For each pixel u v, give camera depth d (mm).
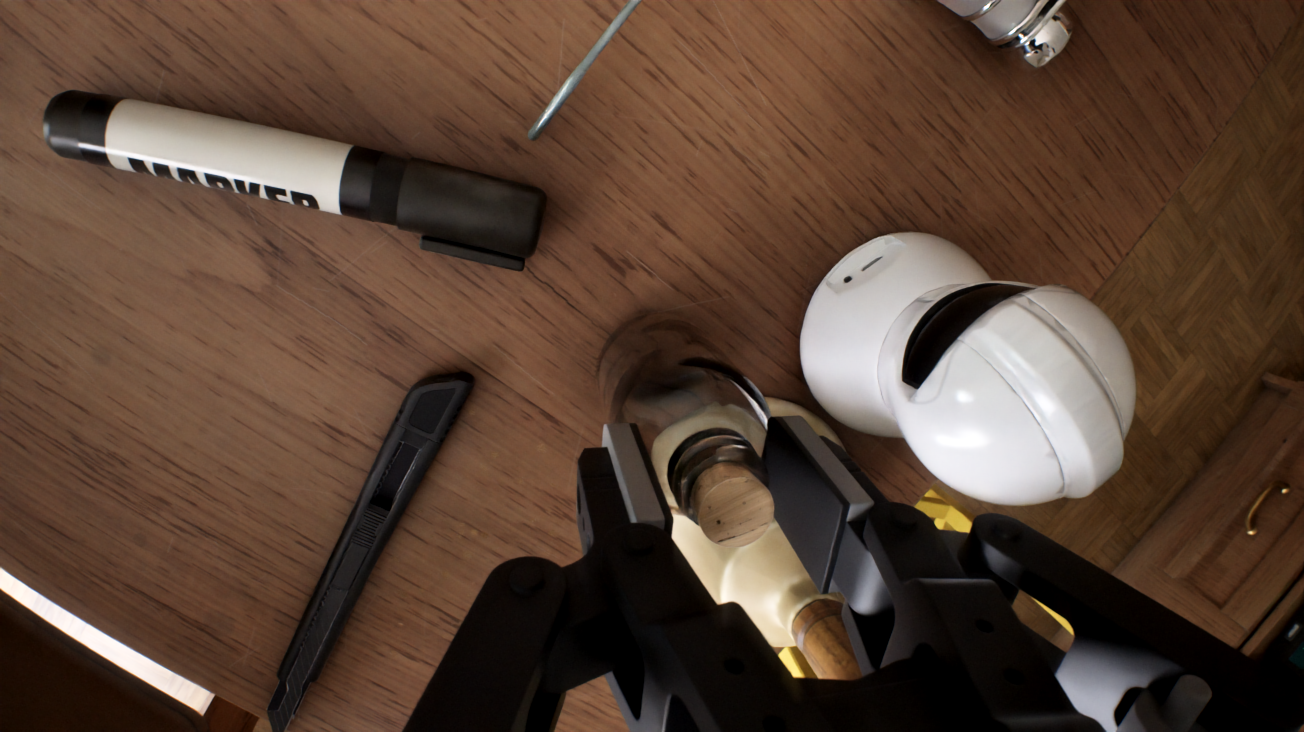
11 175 173
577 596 104
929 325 174
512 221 184
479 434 222
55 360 191
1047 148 225
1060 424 144
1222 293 1158
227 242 191
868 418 213
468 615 92
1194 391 1212
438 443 210
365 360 208
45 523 205
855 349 203
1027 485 155
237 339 200
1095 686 102
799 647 174
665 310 219
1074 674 105
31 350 189
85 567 212
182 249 189
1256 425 1223
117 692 279
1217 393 1225
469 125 193
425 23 183
